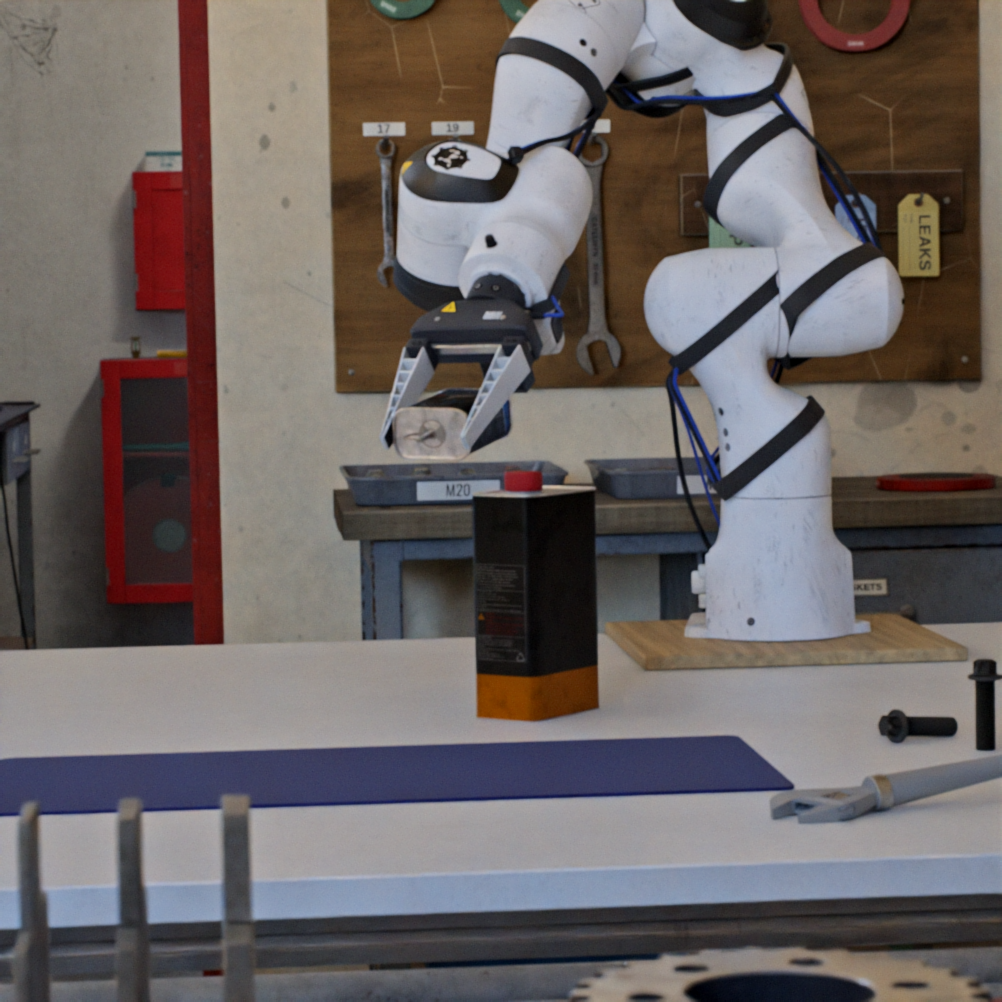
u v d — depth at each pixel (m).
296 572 4.405
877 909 1.898
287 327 4.378
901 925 1.901
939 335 4.443
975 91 4.422
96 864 1.912
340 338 4.367
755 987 0.819
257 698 2.701
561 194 2.830
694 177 4.375
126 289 8.811
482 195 2.814
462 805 2.109
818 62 4.399
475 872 1.865
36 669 2.949
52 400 8.815
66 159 8.770
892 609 4.012
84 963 1.856
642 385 4.412
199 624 4.558
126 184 8.790
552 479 4.010
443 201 2.820
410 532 3.926
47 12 8.736
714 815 2.050
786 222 2.986
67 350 8.809
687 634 2.999
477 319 2.734
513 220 2.796
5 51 8.733
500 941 1.879
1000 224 4.458
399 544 3.951
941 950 1.728
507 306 2.734
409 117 4.353
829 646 2.898
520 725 2.499
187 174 4.509
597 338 4.362
